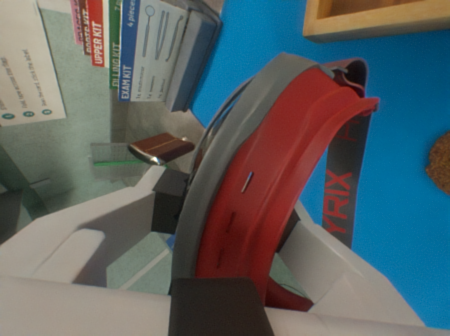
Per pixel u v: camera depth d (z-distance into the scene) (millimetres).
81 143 602
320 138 50
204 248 50
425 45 137
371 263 225
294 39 190
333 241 52
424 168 162
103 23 247
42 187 647
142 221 52
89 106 512
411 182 171
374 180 189
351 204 105
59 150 565
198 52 247
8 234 514
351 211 105
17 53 326
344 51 168
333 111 54
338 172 105
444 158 147
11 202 555
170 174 61
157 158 283
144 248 781
